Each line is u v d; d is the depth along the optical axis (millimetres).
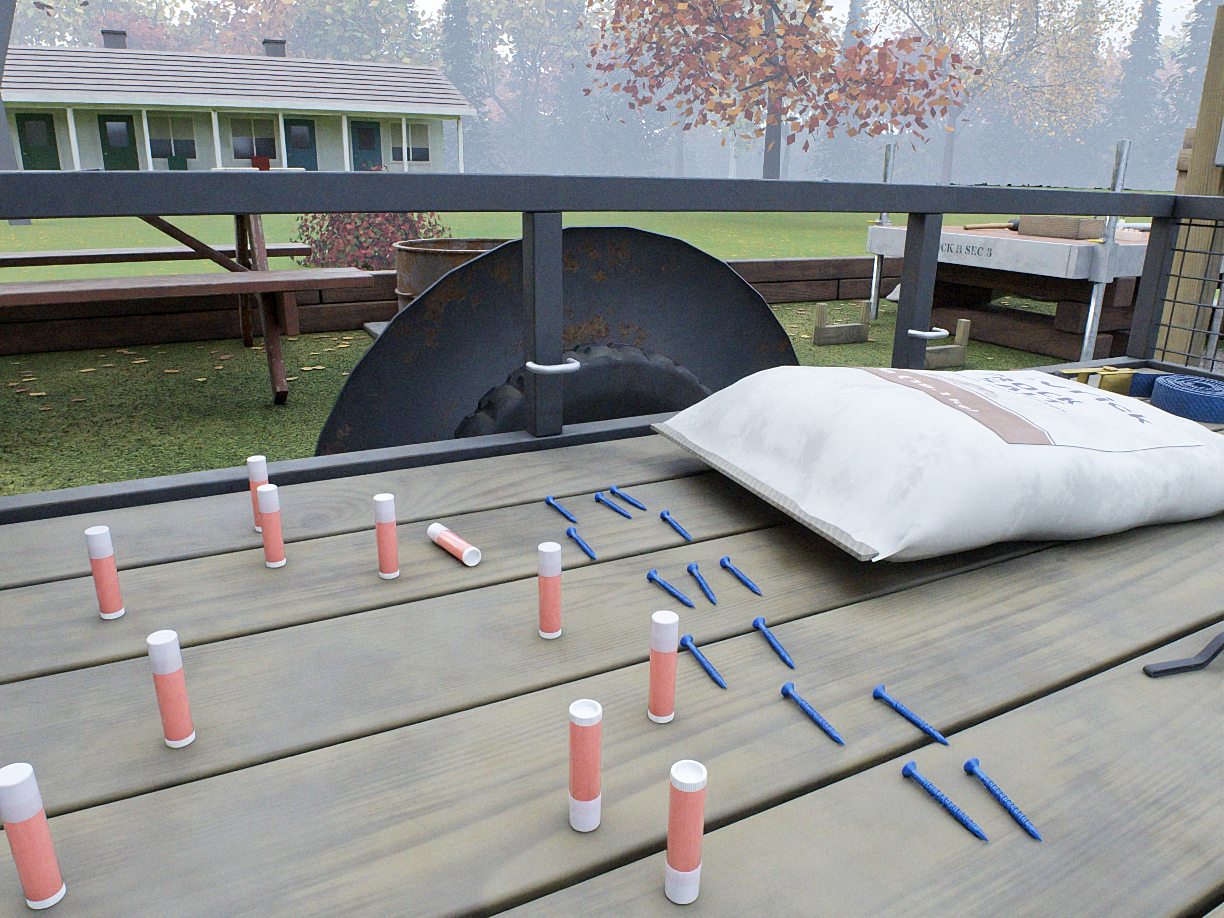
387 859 396
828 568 710
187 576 671
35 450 2340
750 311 1323
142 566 692
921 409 718
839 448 722
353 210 833
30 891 355
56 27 46558
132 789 437
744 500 856
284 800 431
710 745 483
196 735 481
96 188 726
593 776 406
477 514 808
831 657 575
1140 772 462
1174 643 597
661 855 403
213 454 2336
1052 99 38512
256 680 536
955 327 4385
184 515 789
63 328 3622
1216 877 389
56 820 411
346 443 1086
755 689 537
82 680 529
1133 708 521
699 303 1275
